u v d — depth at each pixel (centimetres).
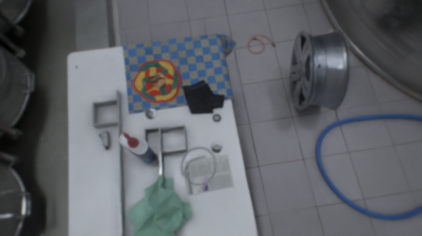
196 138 122.3
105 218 112.6
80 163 119.1
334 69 177.4
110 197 115.0
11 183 162.3
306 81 182.7
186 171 118.0
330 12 237.5
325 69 178.3
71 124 124.2
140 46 135.6
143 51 134.9
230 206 113.9
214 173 117.2
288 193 198.5
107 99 127.8
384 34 200.0
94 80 130.6
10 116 177.6
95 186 116.3
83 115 125.5
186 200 114.5
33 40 230.6
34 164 200.6
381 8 191.3
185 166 118.0
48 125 209.2
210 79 130.8
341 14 226.0
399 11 182.2
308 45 180.4
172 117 125.3
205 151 120.6
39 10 239.2
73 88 129.4
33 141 205.6
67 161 201.2
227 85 129.5
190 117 125.3
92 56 134.3
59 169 199.5
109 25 222.6
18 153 203.0
